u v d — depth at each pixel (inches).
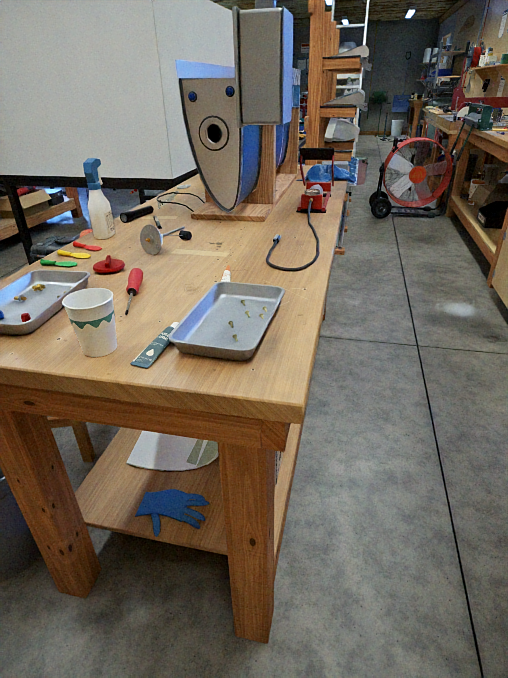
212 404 24.10
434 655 41.58
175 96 99.02
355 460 63.34
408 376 81.07
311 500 57.44
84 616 45.49
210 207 57.65
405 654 41.71
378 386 78.64
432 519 54.49
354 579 48.15
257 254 43.12
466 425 69.16
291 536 52.94
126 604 46.44
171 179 102.83
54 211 173.41
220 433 26.83
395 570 48.92
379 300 109.69
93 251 45.23
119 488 49.31
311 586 47.60
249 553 35.39
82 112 99.93
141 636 43.68
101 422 28.91
